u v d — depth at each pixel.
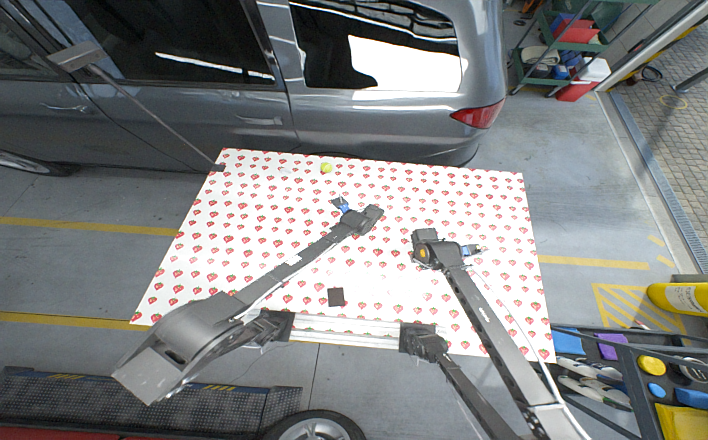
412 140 0.967
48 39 0.734
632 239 1.680
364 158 1.203
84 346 1.298
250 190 0.953
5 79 0.853
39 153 1.376
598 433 1.198
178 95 0.857
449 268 0.343
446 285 0.810
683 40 2.883
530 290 0.811
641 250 1.645
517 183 1.007
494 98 0.817
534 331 0.754
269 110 0.878
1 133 1.150
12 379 1.142
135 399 1.122
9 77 0.849
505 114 2.207
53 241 1.551
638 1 1.492
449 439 1.170
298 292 0.786
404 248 0.864
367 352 1.325
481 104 0.819
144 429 0.999
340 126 0.921
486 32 0.652
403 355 1.324
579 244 1.651
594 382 1.100
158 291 0.774
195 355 0.212
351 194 0.959
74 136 1.128
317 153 1.177
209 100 0.864
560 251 1.624
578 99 2.332
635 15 2.084
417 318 0.761
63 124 1.029
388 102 0.823
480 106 0.824
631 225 1.729
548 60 2.186
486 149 2.011
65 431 0.934
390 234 0.887
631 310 1.466
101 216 1.639
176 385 0.213
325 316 0.729
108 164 1.486
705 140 2.136
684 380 0.818
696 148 2.093
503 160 1.963
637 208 1.795
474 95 0.789
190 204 1.700
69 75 0.829
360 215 0.470
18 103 0.935
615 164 1.980
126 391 1.135
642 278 1.557
